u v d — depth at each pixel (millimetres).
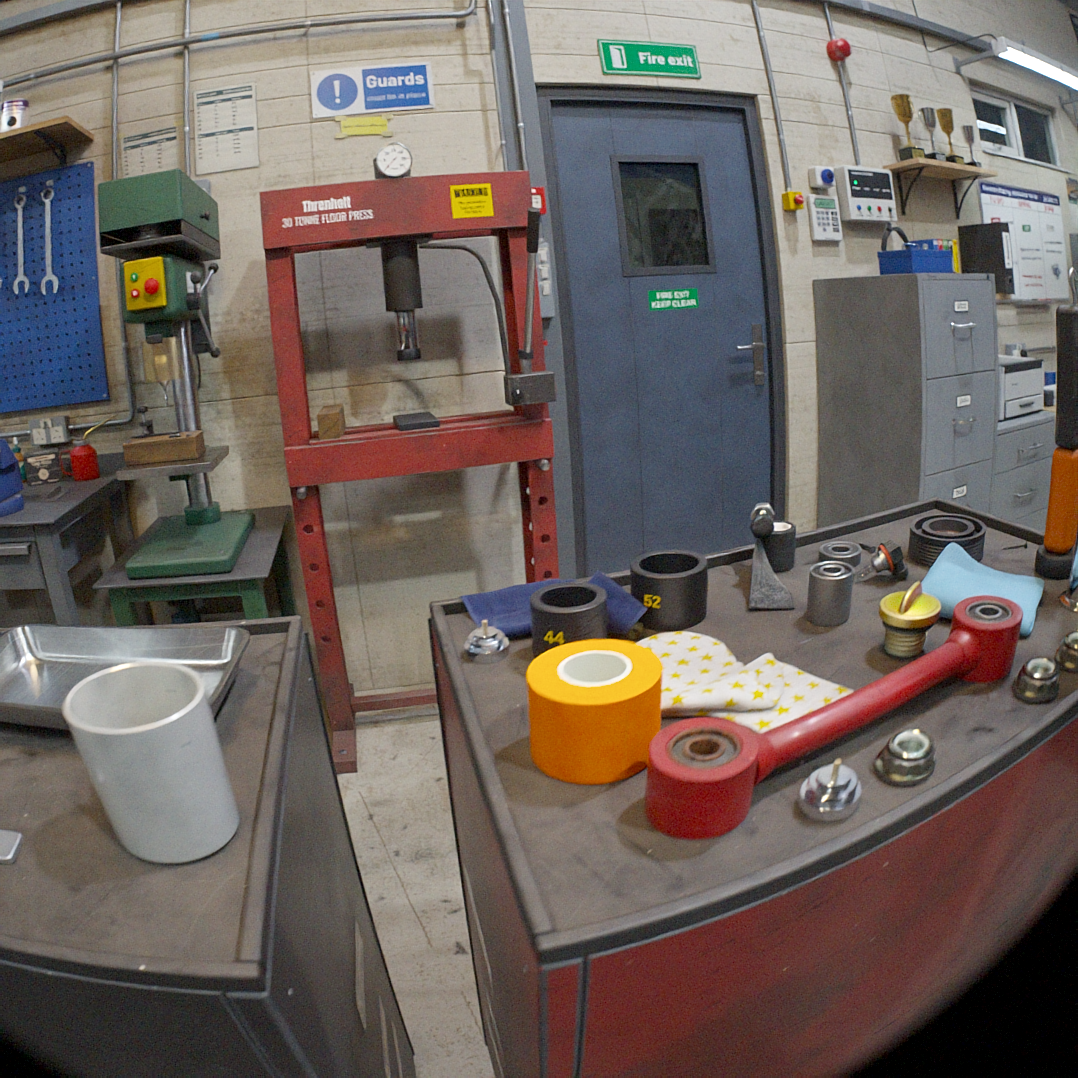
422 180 1856
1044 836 298
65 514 1573
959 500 1965
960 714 332
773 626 525
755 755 301
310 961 314
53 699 460
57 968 201
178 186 1547
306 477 1901
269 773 379
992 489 1991
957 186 2522
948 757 296
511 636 573
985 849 278
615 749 359
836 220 2403
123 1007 207
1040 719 276
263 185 2148
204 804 309
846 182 2350
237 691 509
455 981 1046
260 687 516
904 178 2472
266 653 579
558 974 232
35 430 2077
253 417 2227
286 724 443
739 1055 272
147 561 1594
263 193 1801
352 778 1839
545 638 517
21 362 2067
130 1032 210
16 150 1910
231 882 290
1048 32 2567
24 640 529
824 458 2487
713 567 678
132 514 2202
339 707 2019
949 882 276
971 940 305
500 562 2392
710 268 2443
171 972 208
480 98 2209
